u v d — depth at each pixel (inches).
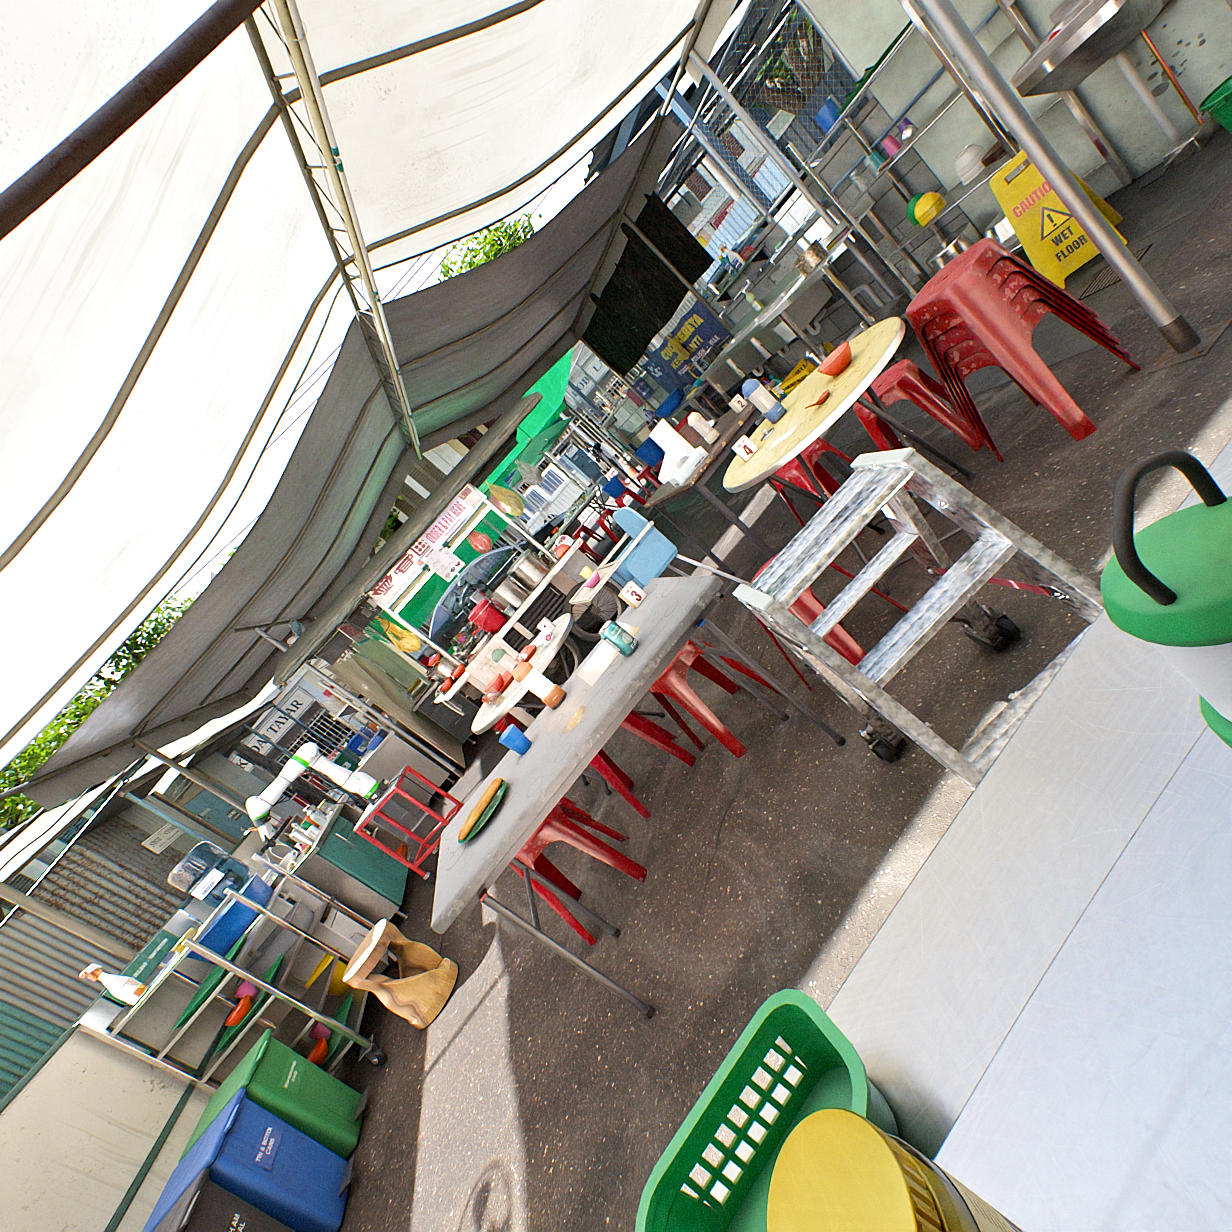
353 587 180.72
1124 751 17.49
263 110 95.76
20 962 226.39
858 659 80.78
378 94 104.61
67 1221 87.64
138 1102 104.79
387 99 106.28
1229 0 103.76
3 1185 86.62
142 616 139.98
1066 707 19.74
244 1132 94.39
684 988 70.51
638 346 298.35
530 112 127.82
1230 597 10.37
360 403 205.21
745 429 125.88
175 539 129.46
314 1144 100.61
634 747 128.53
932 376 140.56
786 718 90.53
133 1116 102.65
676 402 281.43
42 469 85.13
